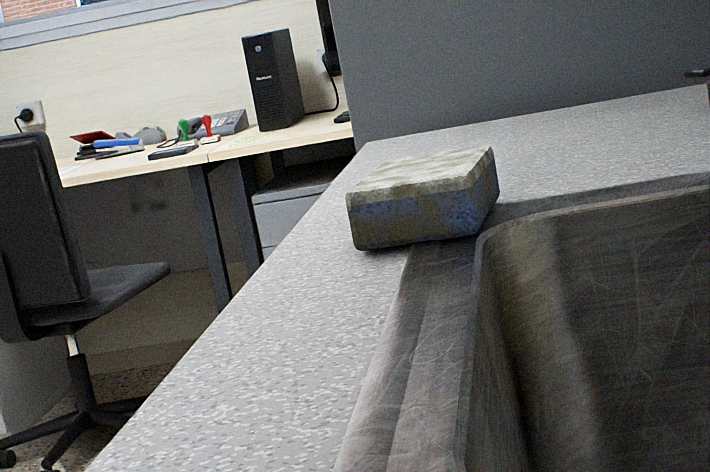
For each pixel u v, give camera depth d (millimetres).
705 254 673
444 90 1258
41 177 2871
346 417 406
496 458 451
